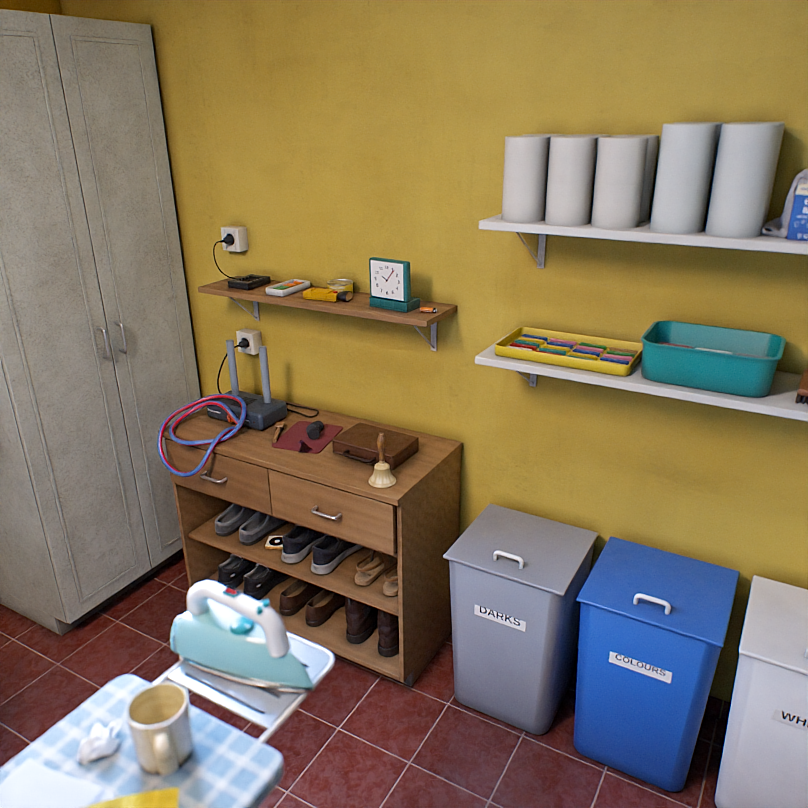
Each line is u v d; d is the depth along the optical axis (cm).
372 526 209.2
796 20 152.2
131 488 267.1
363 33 202.4
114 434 255.5
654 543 212.5
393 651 237.3
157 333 264.0
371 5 198.4
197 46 232.9
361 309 214.1
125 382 255.4
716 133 150.4
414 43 196.0
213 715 225.7
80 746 109.6
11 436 227.8
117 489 261.4
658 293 186.5
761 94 160.0
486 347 217.9
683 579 195.0
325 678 239.7
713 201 152.6
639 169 158.6
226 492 238.2
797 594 188.5
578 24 173.7
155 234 254.6
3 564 264.1
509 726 220.3
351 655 239.0
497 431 226.6
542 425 217.6
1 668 245.8
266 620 117.7
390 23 197.4
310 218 234.2
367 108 210.0
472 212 204.8
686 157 150.2
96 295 238.1
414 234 216.8
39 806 100.1
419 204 212.4
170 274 264.1
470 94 193.1
